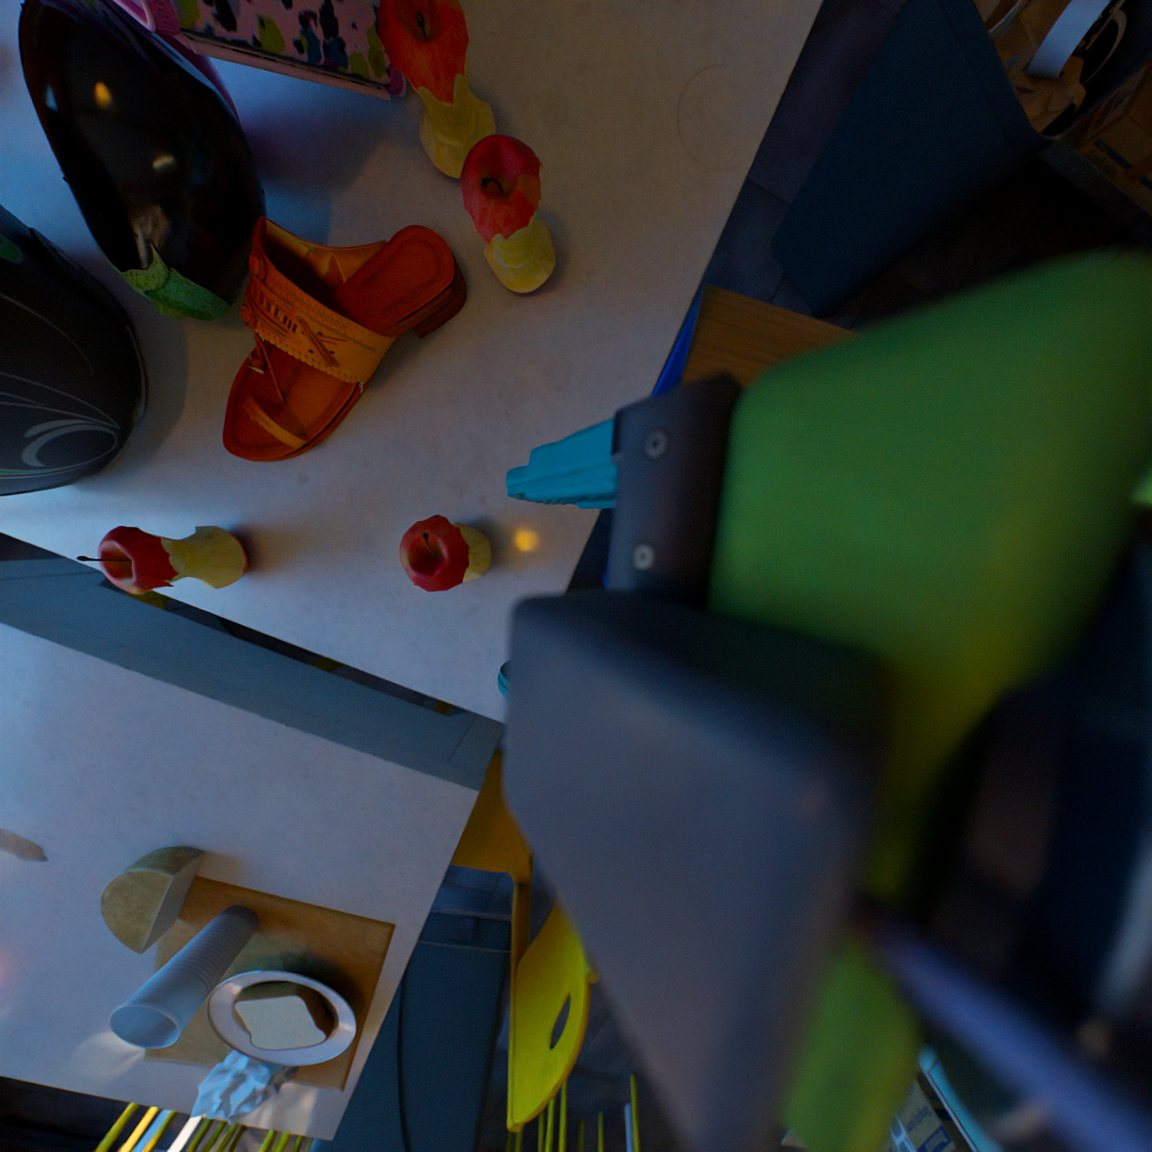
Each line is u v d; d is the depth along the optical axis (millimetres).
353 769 321
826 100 824
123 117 141
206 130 157
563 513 281
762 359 421
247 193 182
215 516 266
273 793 322
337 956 370
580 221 238
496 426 265
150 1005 264
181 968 291
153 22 129
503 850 716
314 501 268
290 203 226
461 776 341
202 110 154
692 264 248
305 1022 361
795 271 870
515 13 211
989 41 424
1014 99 440
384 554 280
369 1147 683
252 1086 365
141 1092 406
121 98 138
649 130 229
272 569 277
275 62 163
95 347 205
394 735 359
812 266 826
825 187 686
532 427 266
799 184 861
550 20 212
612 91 223
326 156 221
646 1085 1620
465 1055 847
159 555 210
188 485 260
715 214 242
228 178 172
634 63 220
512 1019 520
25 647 279
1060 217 907
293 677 372
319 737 313
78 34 127
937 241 906
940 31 448
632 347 258
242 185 178
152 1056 389
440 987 965
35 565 351
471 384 257
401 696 1103
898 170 583
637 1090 1625
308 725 318
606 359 259
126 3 129
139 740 303
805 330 416
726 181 237
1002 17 448
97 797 313
